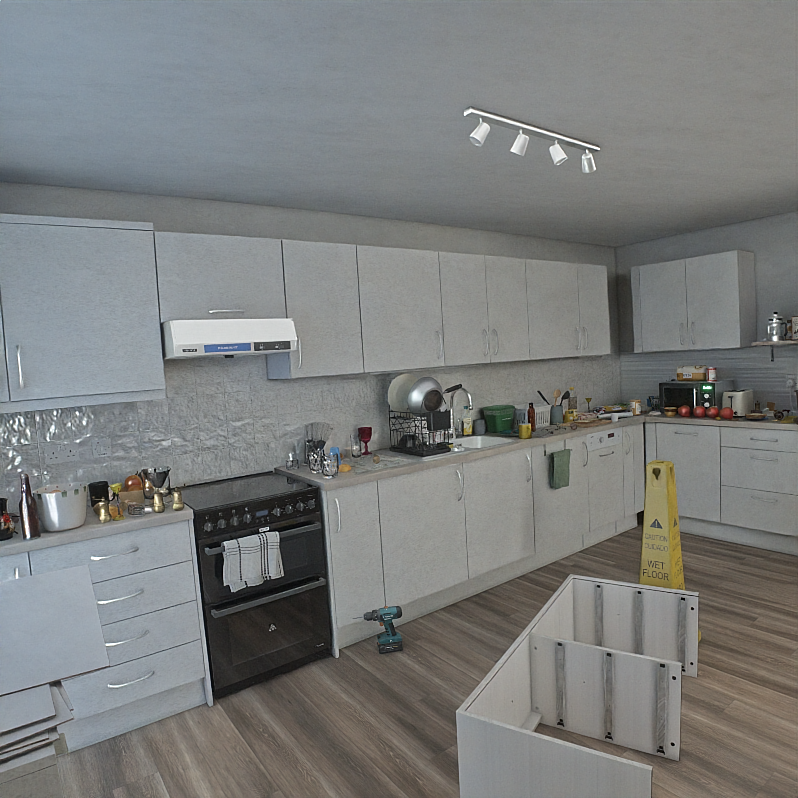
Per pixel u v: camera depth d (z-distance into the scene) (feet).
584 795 4.861
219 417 9.820
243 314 8.991
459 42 5.156
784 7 4.648
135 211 8.935
